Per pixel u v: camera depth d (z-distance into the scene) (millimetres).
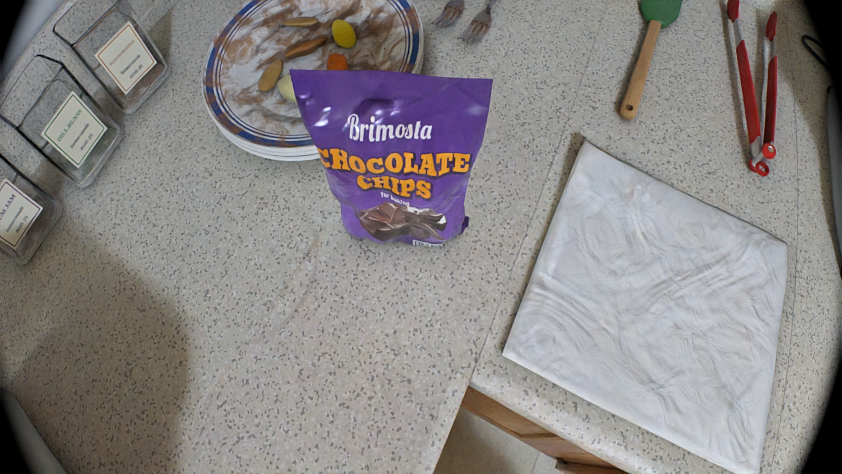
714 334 315
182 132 446
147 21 532
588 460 710
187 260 379
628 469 297
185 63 495
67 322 360
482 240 368
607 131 409
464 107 236
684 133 403
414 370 326
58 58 436
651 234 356
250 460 304
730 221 354
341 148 267
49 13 414
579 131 411
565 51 459
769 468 270
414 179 280
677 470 279
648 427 289
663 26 460
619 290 337
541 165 397
